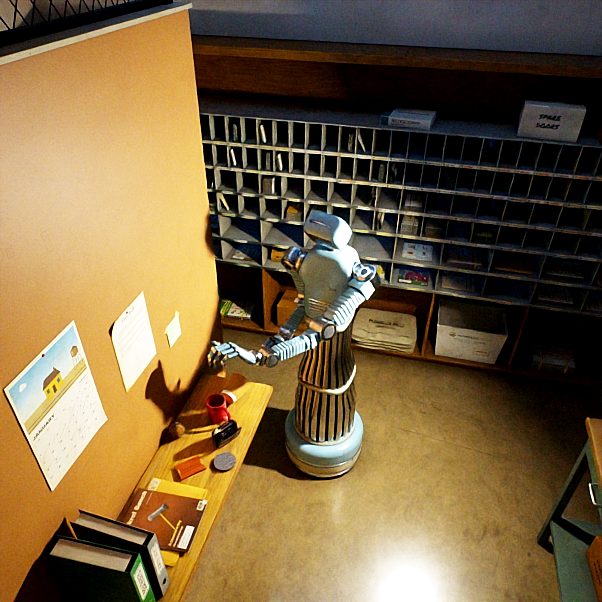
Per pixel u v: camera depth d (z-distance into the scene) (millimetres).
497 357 3702
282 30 3020
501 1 2681
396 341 3806
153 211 1776
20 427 1302
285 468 3122
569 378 3641
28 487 1368
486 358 3732
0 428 1235
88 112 1365
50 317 1347
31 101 1169
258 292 4339
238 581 2585
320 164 3357
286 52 2823
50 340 1361
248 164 3349
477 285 3516
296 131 3232
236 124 3164
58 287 1359
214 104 3294
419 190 3084
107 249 1547
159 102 1703
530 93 2988
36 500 1409
